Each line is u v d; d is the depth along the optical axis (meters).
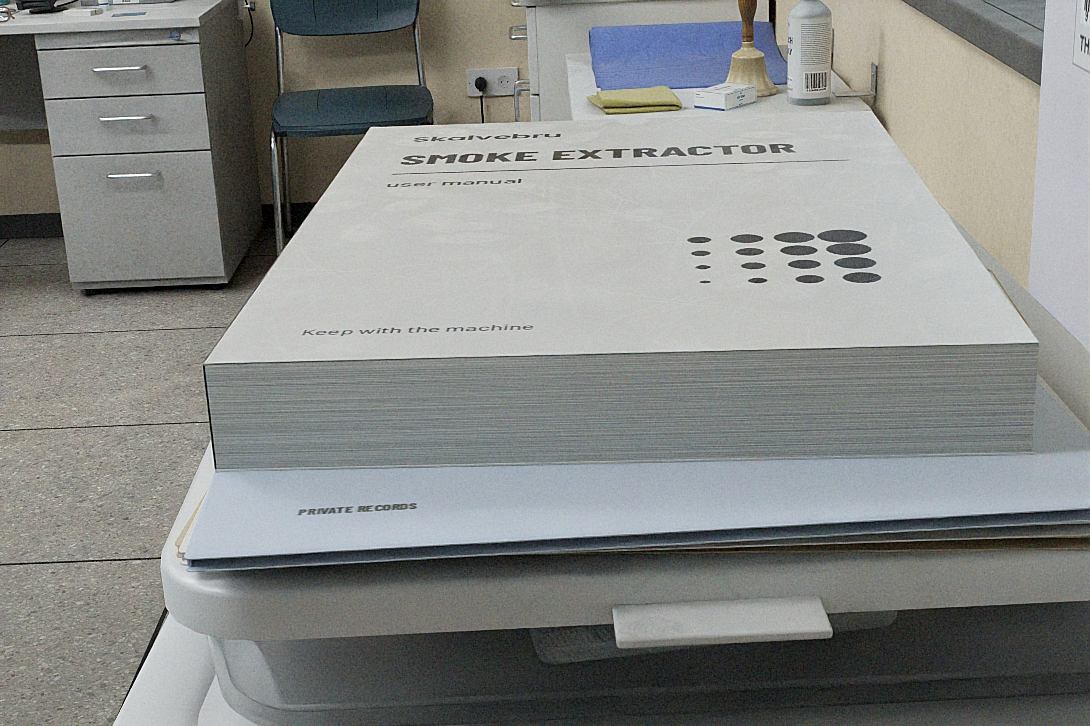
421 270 0.494
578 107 2.224
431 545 0.387
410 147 0.659
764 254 0.494
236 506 0.411
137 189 4.358
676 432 0.423
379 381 0.422
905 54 2.031
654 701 0.435
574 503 0.404
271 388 0.424
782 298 0.453
